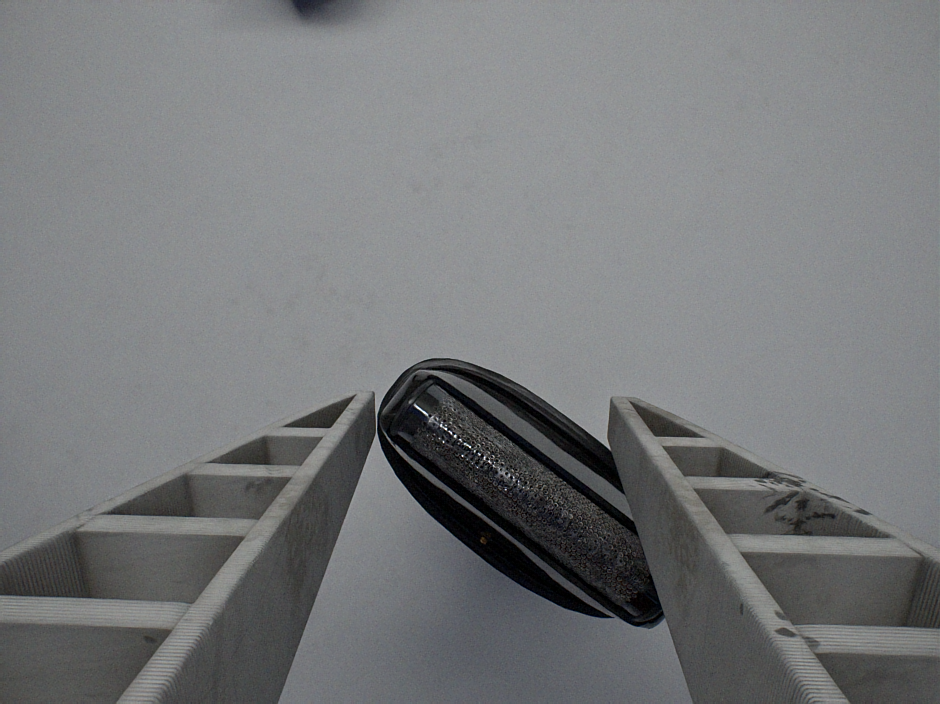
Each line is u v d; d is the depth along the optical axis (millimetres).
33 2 303
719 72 265
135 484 260
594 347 251
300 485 76
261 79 285
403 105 276
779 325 246
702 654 64
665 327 250
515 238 262
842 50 262
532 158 267
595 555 94
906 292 244
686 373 246
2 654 51
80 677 52
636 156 263
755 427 241
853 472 235
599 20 274
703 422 243
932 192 249
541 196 264
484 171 268
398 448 103
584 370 250
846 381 240
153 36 294
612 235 258
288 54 286
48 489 263
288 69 284
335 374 260
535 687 233
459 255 263
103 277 276
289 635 70
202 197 278
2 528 262
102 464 263
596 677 232
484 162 268
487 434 103
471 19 280
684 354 248
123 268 276
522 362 253
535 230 261
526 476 95
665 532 78
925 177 250
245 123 282
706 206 256
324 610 245
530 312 256
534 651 235
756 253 251
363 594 244
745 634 54
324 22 287
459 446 94
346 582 246
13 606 52
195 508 81
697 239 255
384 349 259
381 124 276
